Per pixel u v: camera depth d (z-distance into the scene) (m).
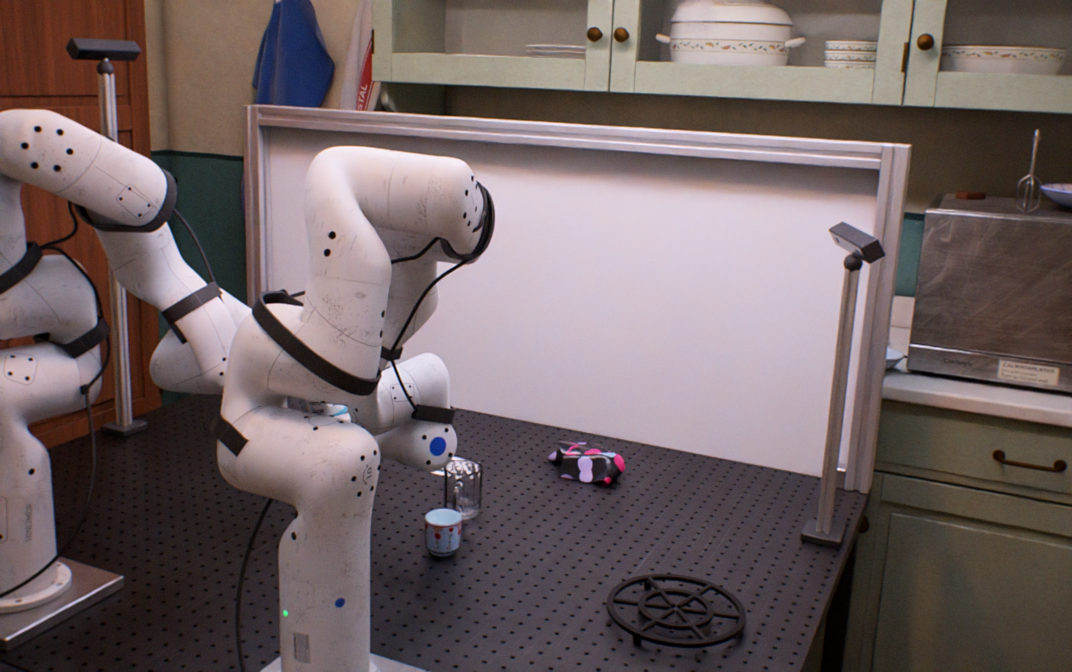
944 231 1.902
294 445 1.036
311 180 1.060
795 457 1.866
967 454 1.893
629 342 1.960
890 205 1.686
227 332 1.355
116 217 1.226
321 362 1.027
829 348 1.802
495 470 1.825
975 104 1.934
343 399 1.044
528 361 2.060
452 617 1.332
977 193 2.090
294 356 1.035
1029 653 1.922
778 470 1.877
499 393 2.102
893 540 1.985
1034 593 1.897
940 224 1.902
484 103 2.718
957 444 1.897
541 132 1.921
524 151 1.977
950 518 1.938
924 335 1.951
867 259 1.424
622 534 1.591
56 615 1.274
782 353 1.839
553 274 2.000
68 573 1.349
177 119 3.146
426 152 2.068
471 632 1.298
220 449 1.071
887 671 2.040
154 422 1.997
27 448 1.256
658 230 1.893
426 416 1.353
